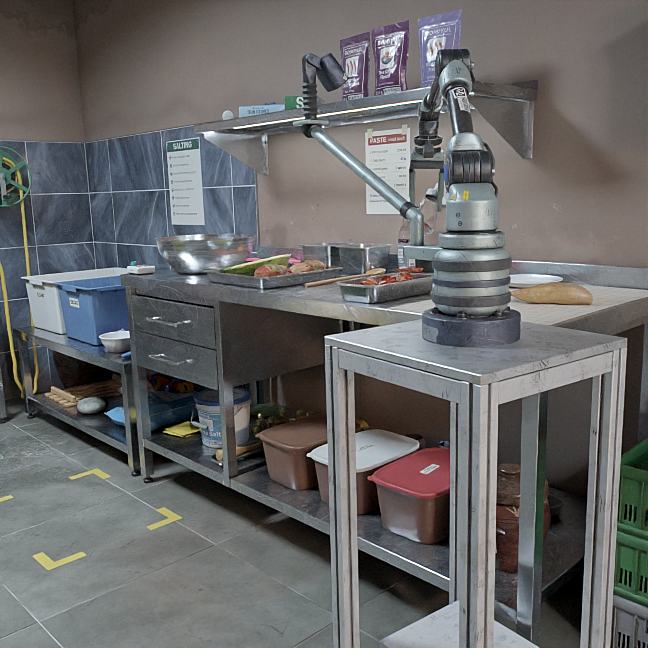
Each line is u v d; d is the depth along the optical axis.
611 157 1.985
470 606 1.099
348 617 1.400
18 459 3.186
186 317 2.443
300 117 2.388
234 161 3.238
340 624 1.407
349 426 1.332
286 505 2.184
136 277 2.631
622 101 1.939
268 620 1.922
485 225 1.188
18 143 4.032
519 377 1.062
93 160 4.251
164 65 3.554
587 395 2.149
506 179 2.238
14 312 4.130
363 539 1.949
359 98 2.178
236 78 3.151
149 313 2.629
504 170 2.238
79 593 2.082
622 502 1.648
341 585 1.384
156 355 2.594
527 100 2.103
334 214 2.829
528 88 2.132
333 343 1.294
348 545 1.383
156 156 3.724
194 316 2.404
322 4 2.701
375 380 2.804
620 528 1.654
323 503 2.183
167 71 3.543
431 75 2.074
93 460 3.143
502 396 1.044
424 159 1.694
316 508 2.149
